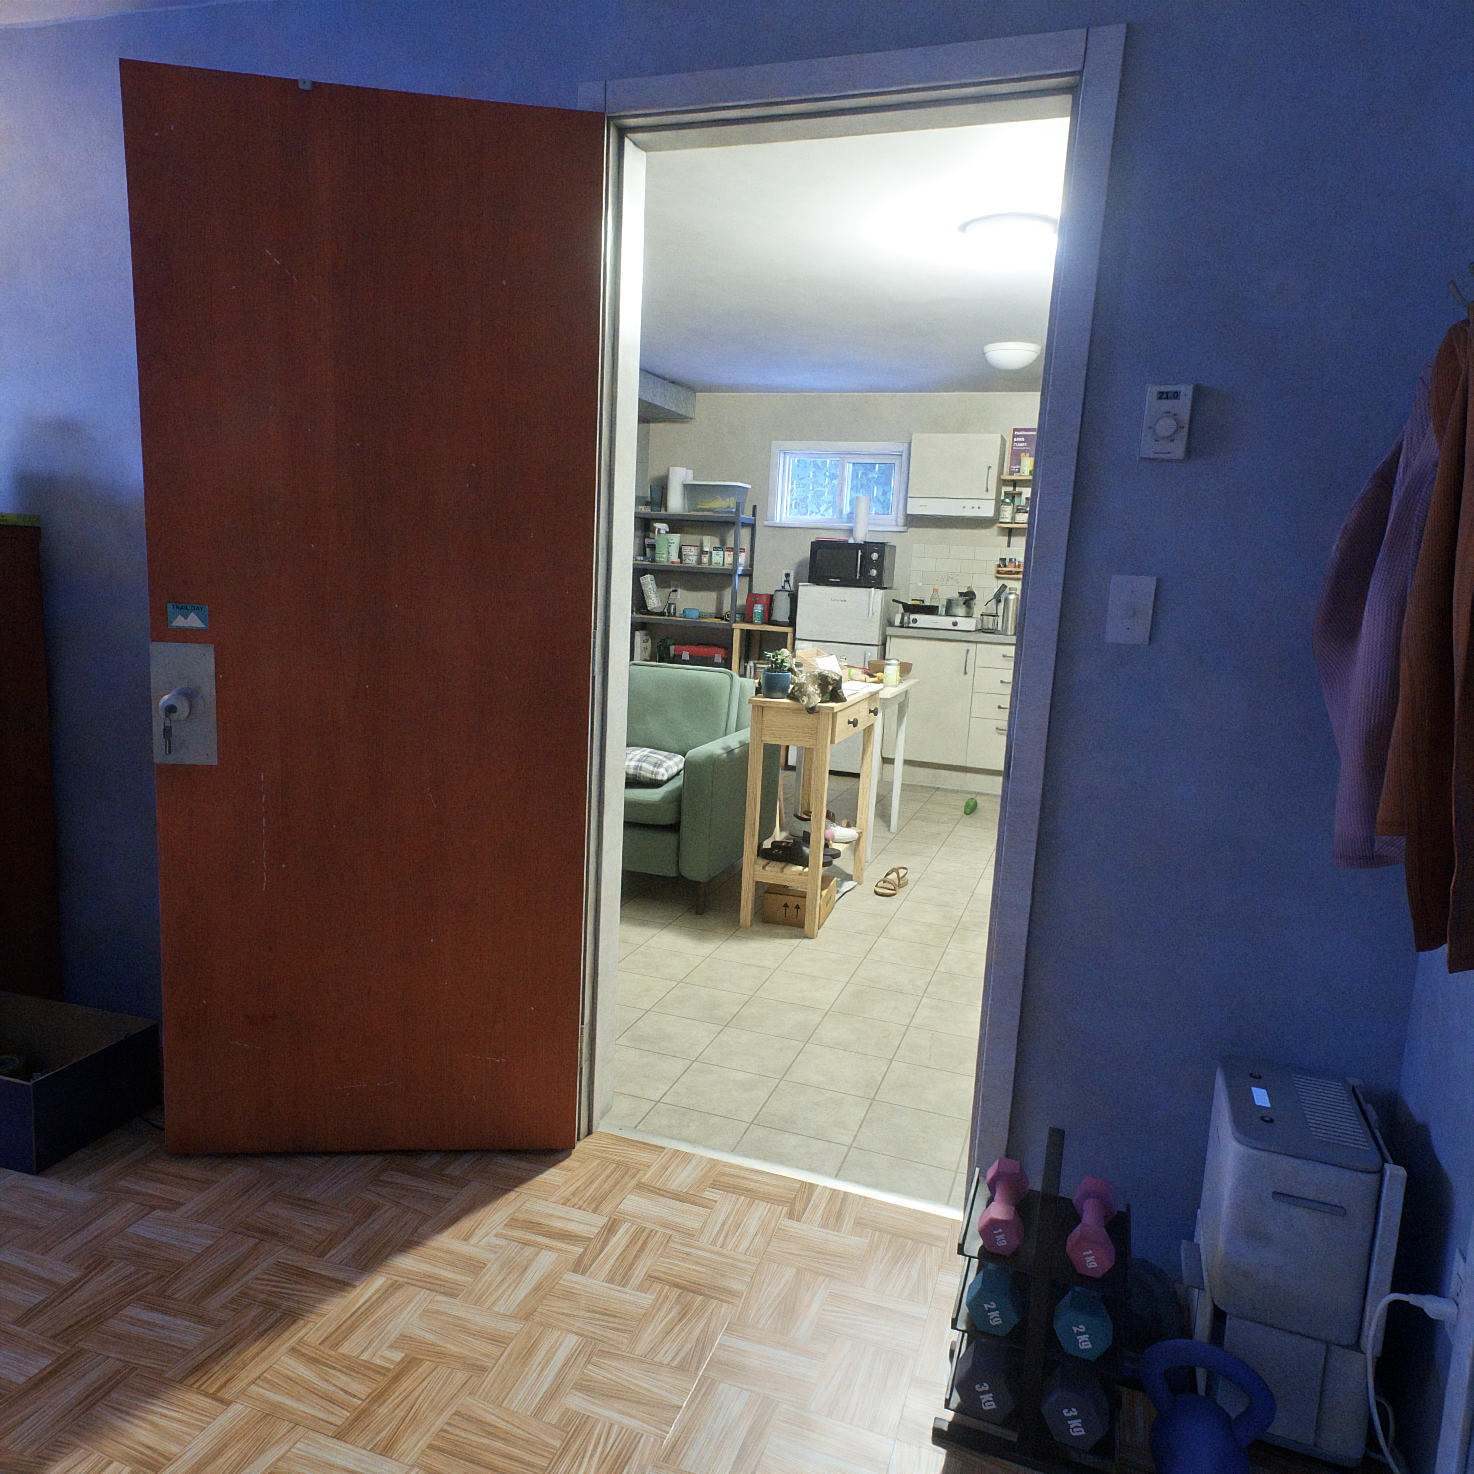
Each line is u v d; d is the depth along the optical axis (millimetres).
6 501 2640
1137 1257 1978
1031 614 1870
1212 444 1754
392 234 1965
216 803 2107
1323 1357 1569
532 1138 2285
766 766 4216
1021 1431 1571
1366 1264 1542
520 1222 2063
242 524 2024
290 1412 1606
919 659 6233
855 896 4176
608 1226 2064
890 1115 2530
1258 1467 1606
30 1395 1625
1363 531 1586
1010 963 1967
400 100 1930
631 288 2156
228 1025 2183
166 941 2143
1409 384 1657
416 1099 2246
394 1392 1649
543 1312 1828
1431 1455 1509
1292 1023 1835
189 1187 2131
